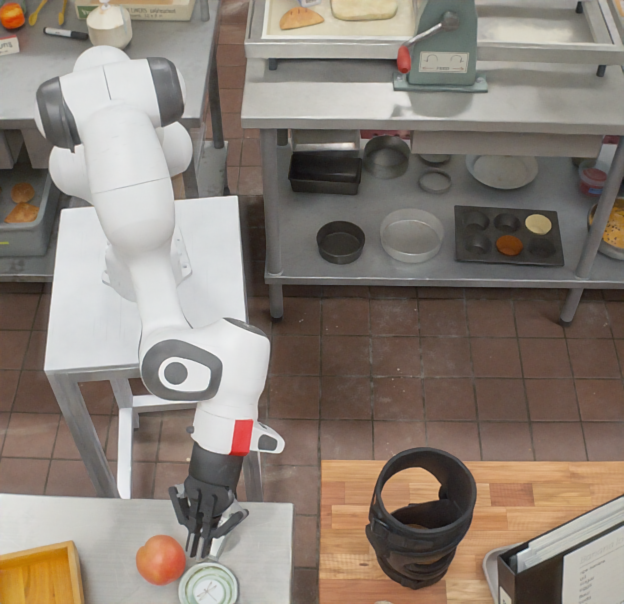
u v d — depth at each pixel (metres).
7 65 2.360
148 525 1.532
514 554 1.182
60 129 1.224
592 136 2.325
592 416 2.704
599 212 2.503
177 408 2.604
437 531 1.248
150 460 2.622
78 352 1.744
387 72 2.317
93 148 1.175
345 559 1.482
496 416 2.710
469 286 2.745
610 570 1.224
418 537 1.261
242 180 3.358
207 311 1.806
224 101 3.653
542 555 1.165
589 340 2.884
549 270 2.743
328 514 1.534
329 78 2.302
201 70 2.328
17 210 2.874
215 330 1.249
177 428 2.690
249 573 1.477
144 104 1.246
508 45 2.231
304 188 2.939
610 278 2.722
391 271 2.744
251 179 3.361
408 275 2.733
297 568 2.413
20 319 2.954
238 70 3.783
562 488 1.559
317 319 2.945
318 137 3.089
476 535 1.506
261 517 1.542
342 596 1.441
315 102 2.240
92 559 1.492
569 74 2.315
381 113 2.212
